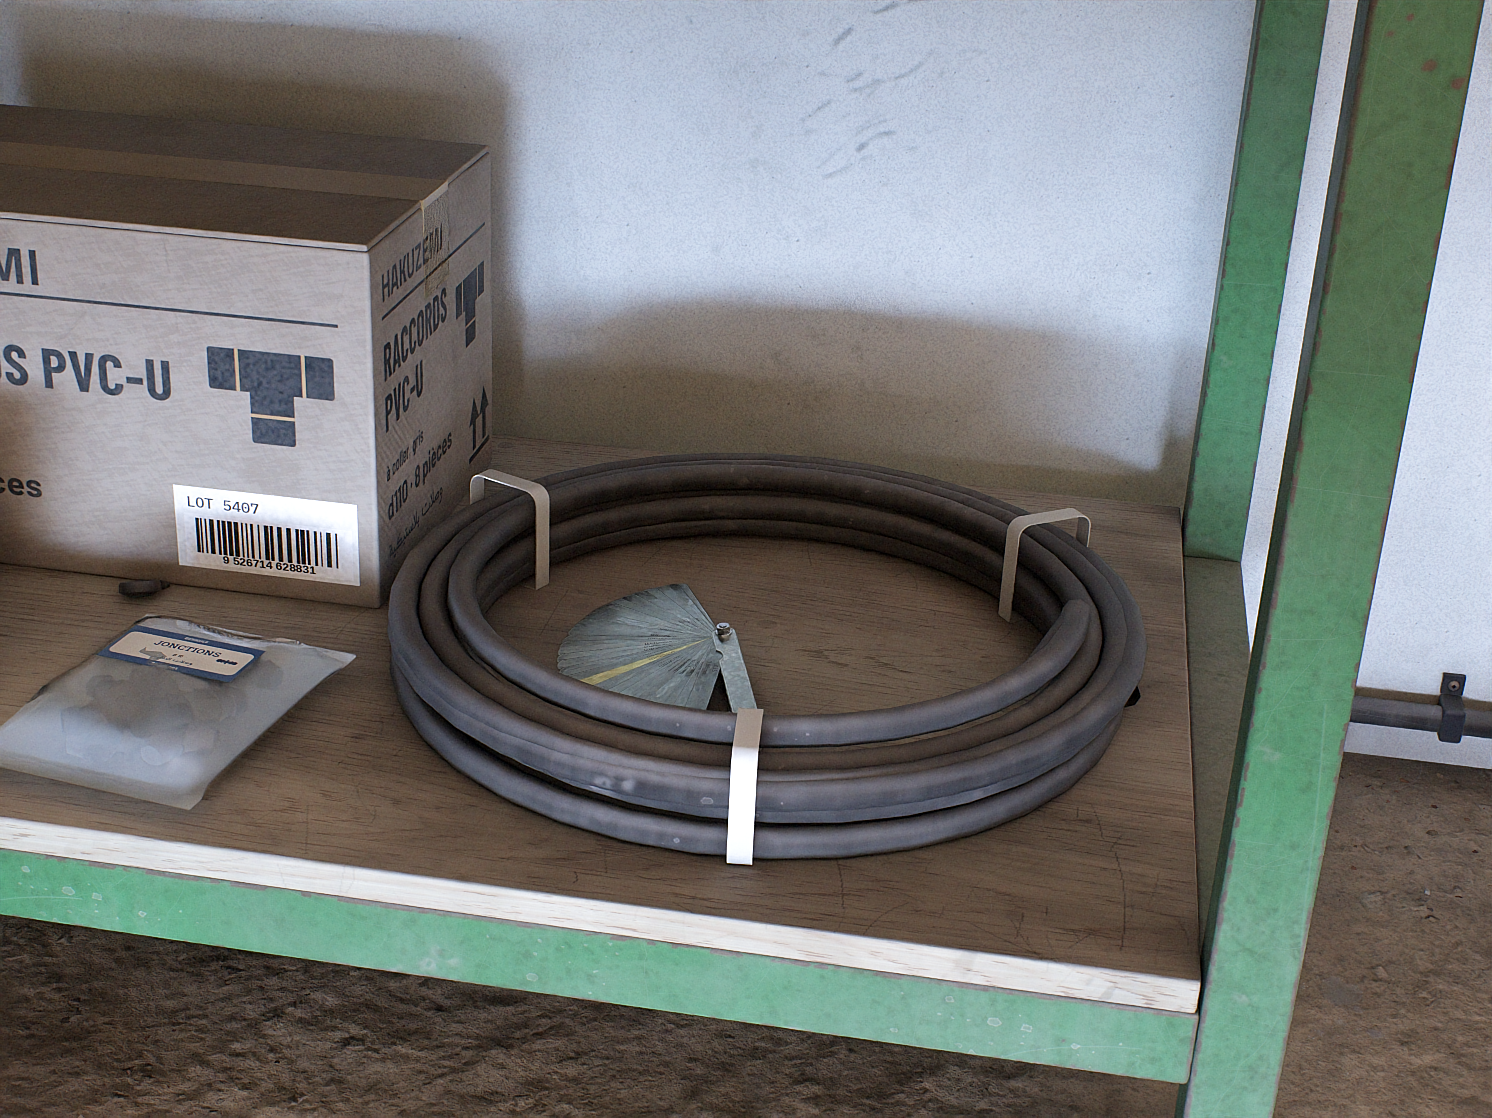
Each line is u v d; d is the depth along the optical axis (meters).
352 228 1.154
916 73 1.376
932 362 1.456
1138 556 1.338
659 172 1.433
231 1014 1.189
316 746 1.074
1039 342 1.438
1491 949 1.305
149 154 1.279
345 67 1.439
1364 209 0.773
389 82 1.439
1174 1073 0.946
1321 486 0.820
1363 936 1.312
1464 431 1.413
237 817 1.009
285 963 1.235
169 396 1.183
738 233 1.441
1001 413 1.463
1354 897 1.352
